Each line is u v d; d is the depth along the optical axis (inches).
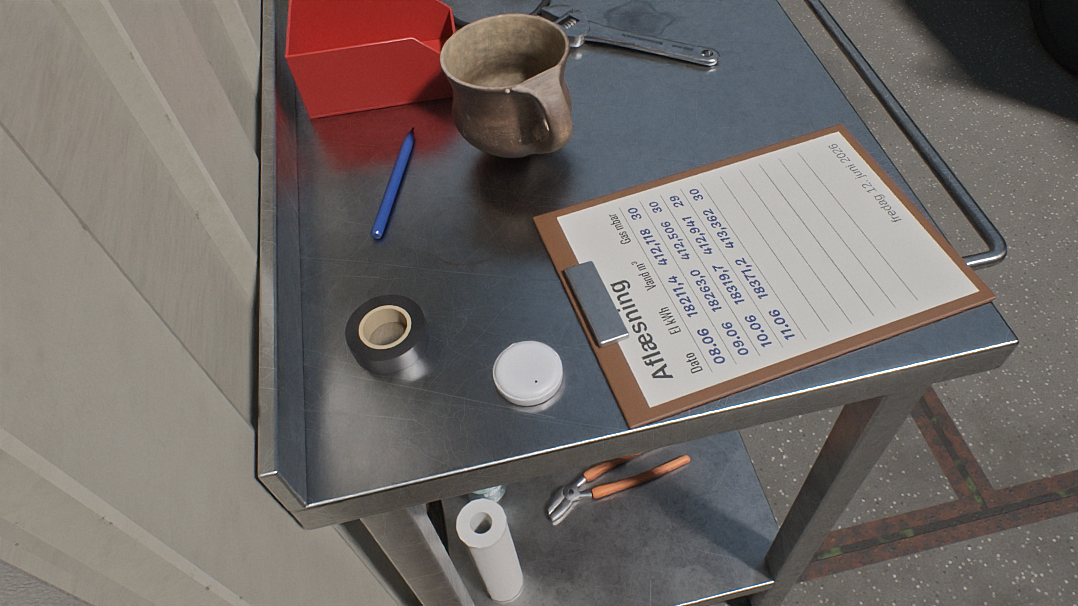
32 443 11.09
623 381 22.38
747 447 58.05
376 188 27.94
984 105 78.95
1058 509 53.89
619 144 28.58
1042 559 51.95
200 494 16.39
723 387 22.07
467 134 26.48
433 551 28.47
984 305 23.40
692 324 23.40
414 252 26.00
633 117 29.42
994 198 71.37
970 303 23.28
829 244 24.94
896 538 53.36
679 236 25.52
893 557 52.61
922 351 22.57
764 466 57.07
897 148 75.98
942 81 81.54
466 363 23.24
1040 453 56.41
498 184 27.70
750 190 26.57
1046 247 67.63
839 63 84.29
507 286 24.91
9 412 10.73
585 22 32.33
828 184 26.52
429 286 25.09
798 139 27.96
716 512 46.42
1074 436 57.04
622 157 28.16
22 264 11.78
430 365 23.28
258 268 24.49
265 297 22.21
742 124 28.83
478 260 25.63
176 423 15.97
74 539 12.37
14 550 11.28
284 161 26.83
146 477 14.22
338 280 25.47
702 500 46.91
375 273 25.56
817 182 26.61
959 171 73.66
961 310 23.21
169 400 15.87
